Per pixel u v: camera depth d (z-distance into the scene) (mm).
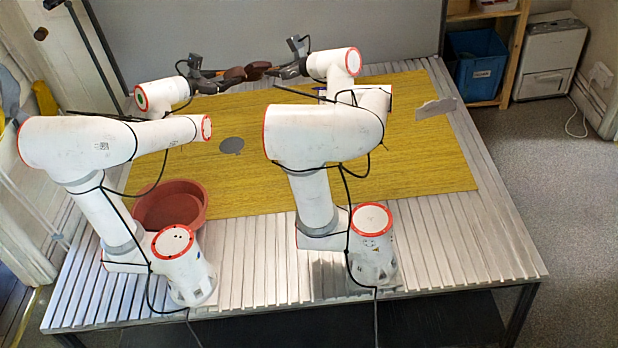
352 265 1353
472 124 1815
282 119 938
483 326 1738
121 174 1849
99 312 1402
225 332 1835
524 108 2932
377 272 1321
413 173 1662
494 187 1577
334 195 1629
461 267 1384
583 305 1987
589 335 1896
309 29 2055
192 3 1947
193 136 1324
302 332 1800
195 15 1983
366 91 1272
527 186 2483
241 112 2032
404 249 1441
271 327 1829
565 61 2749
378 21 2047
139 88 1334
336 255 1453
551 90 2891
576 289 2042
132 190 1759
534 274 1333
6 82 2087
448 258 1401
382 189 1624
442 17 2028
